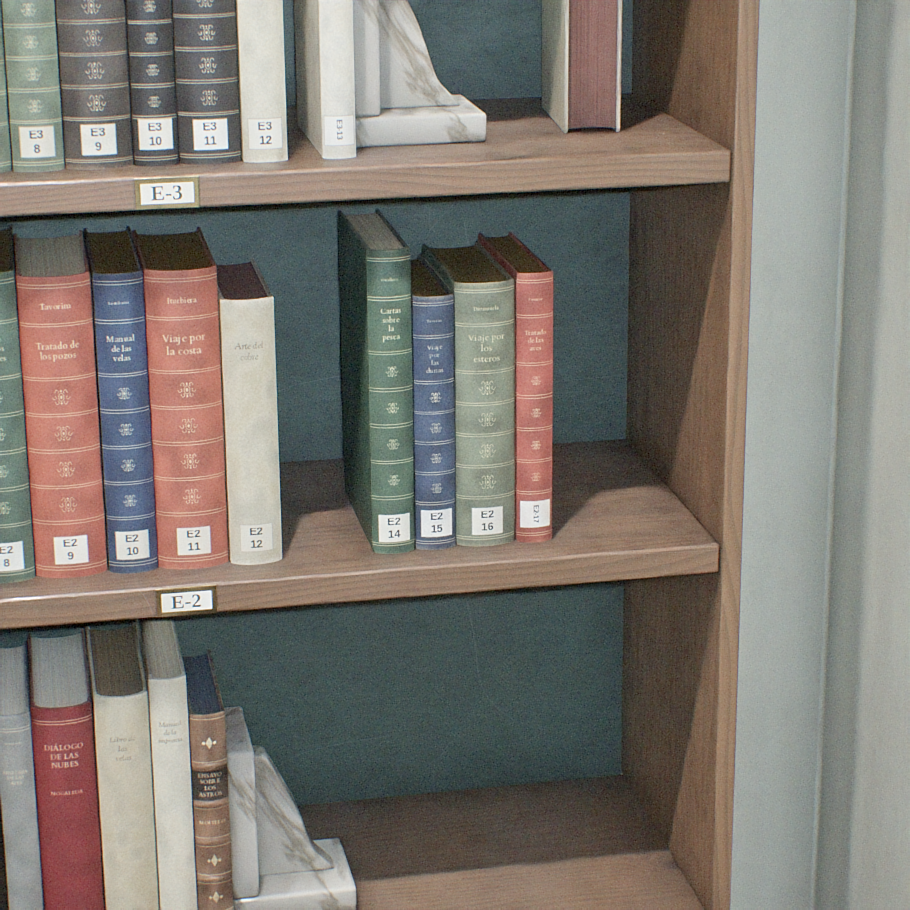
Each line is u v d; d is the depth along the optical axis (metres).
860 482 1.975
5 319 1.599
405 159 1.606
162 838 1.744
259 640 1.969
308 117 1.677
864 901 2.036
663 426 1.858
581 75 1.692
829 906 2.130
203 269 1.617
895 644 1.919
